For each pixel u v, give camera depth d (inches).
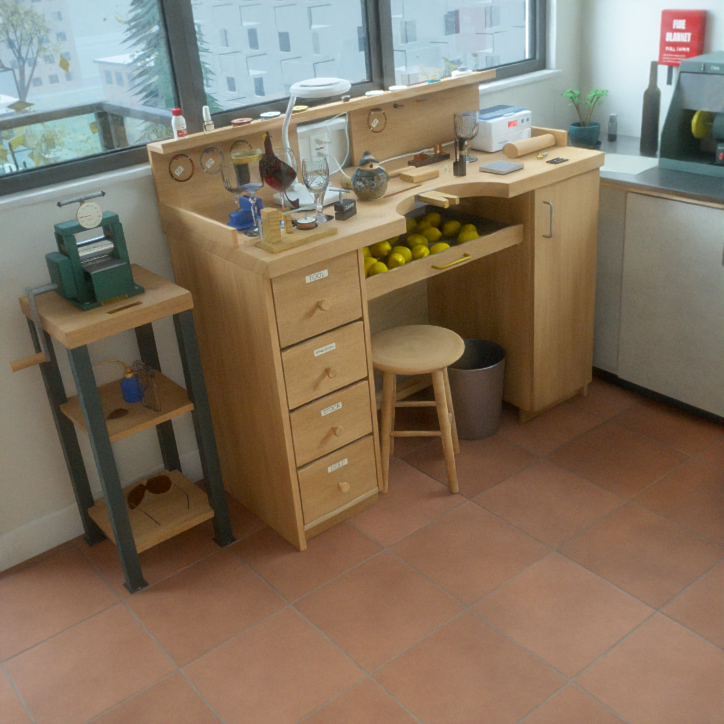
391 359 101.38
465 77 116.52
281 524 101.49
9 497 99.43
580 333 119.34
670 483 105.41
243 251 86.54
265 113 102.70
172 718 79.63
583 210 111.59
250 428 99.31
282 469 96.16
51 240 93.49
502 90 128.16
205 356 102.65
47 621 92.70
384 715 77.93
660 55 123.80
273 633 88.28
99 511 101.64
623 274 117.35
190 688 82.66
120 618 92.17
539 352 114.90
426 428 121.67
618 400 124.14
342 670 83.09
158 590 95.68
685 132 116.78
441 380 102.06
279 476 97.42
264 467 99.87
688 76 113.40
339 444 98.34
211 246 91.54
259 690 81.73
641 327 117.92
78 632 90.79
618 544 96.13
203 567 98.57
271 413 93.59
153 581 97.12
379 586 93.26
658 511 100.75
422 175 104.44
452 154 115.35
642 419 119.03
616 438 115.32
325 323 91.70
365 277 98.92
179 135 95.27
